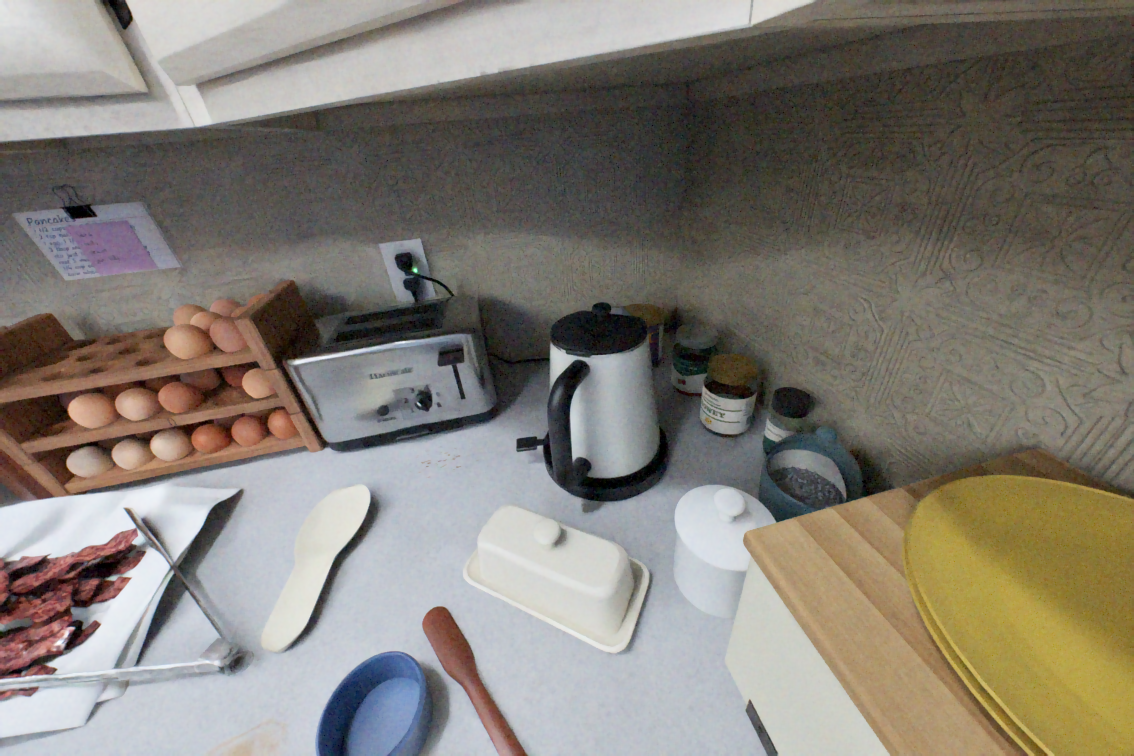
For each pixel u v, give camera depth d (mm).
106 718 351
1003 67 296
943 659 193
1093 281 272
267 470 612
